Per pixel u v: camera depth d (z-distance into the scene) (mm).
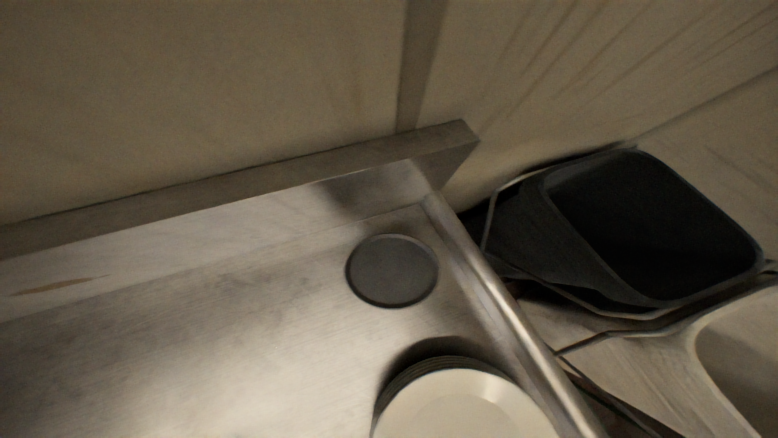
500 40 175
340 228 462
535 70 225
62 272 253
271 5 111
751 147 525
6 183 163
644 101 412
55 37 98
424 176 317
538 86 255
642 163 641
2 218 196
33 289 276
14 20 90
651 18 203
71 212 208
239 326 386
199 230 257
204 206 213
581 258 532
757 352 604
